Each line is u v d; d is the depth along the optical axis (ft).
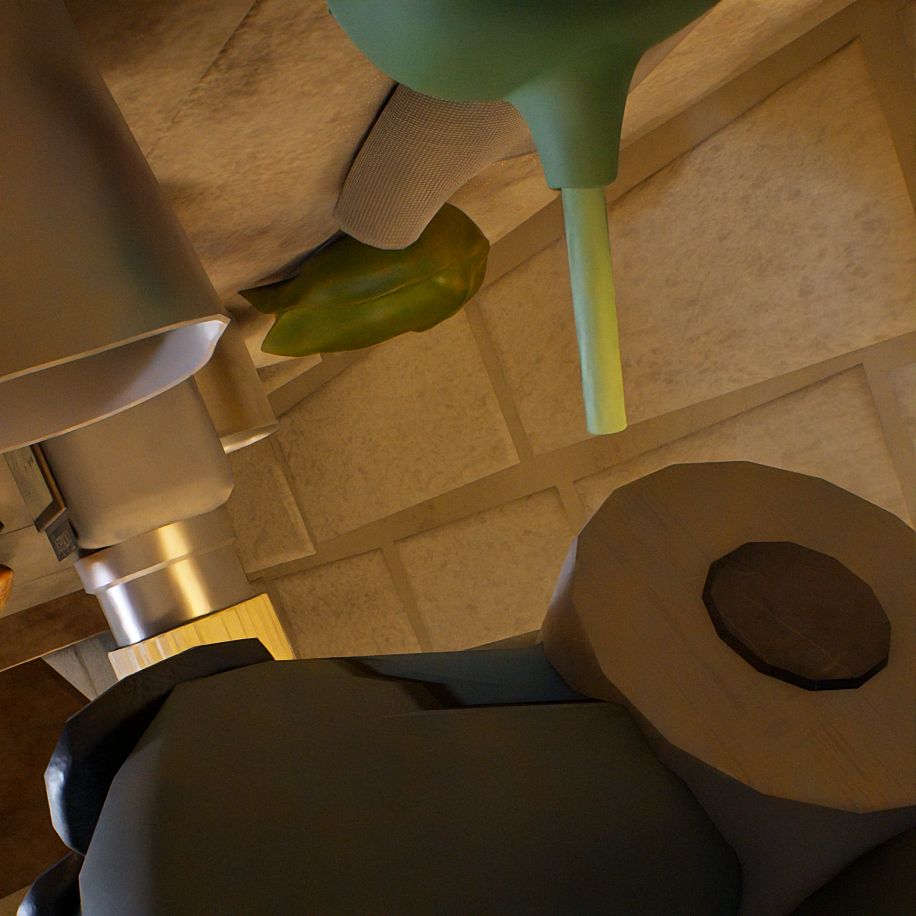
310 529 3.780
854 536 0.218
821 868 0.190
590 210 0.691
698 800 0.184
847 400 2.041
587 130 0.661
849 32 1.802
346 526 3.581
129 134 0.790
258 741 0.167
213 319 0.774
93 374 0.981
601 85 0.648
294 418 3.564
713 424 2.315
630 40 0.633
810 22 1.837
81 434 1.335
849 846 0.186
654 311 2.304
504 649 0.211
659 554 0.204
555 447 2.700
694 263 2.183
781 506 0.219
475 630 3.251
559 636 0.199
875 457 2.045
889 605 0.208
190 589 1.431
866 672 0.194
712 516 0.213
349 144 1.599
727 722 0.183
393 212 1.681
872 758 0.184
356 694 0.181
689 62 1.808
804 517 0.219
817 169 1.916
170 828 0.166
